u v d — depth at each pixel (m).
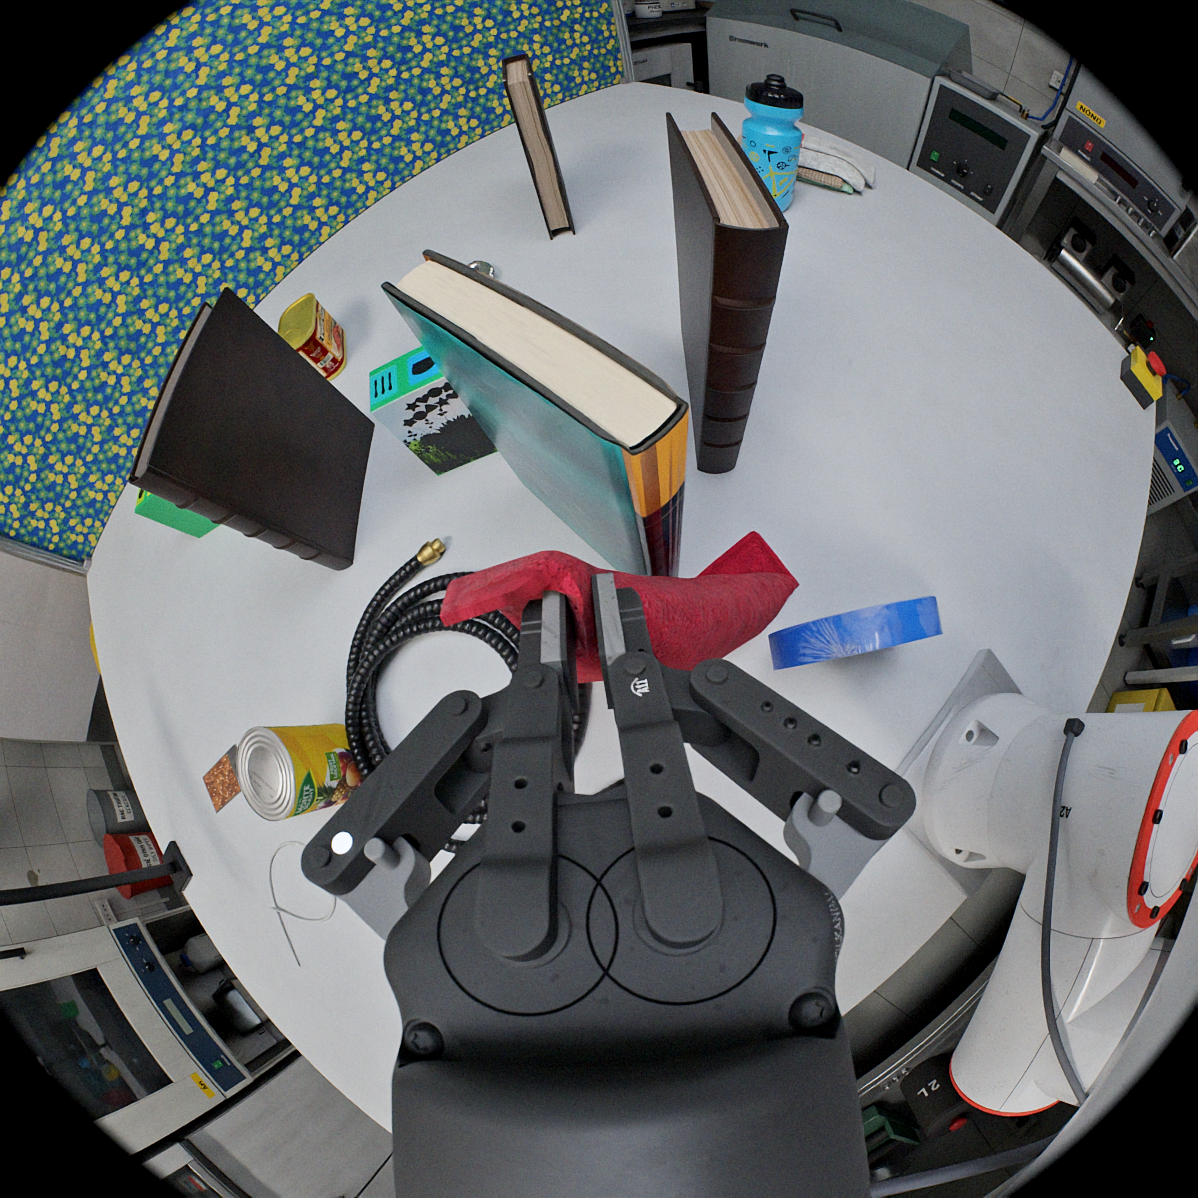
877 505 0.342
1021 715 0.224
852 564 0.338
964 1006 0.516
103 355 0.360
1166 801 0.071
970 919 0.785
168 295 0.401
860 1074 0.711
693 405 0.350
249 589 0.429
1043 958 0.096
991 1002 0.123
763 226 0.149
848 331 0.377
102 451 0.465
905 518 0.336
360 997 0.323
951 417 0.344
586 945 0.061
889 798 0.070
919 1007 0.743
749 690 0.098
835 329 0.379
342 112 0.360
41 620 0.801
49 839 0.683
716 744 0.109
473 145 0.574
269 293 0.565
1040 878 0.135
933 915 0.265
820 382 0.370
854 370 0.368
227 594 0.435
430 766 0.091
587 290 0.430
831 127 0.720
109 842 0.884
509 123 0.575
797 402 0.370
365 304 0.491
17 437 0.268
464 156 0.564
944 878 0.271
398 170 0.540
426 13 0.245
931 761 0.279
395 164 0.524
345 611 0.400
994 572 0.313
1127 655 0.804
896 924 0.271
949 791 0.247
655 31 0.554
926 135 0.525
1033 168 0.492
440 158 0.570
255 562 0.434
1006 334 0.347
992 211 0.577
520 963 0.058
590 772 0.340
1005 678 0.281
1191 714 0.074
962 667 0.305
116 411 0.449
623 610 0.132
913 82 0.388
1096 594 0.282
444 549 0.387
